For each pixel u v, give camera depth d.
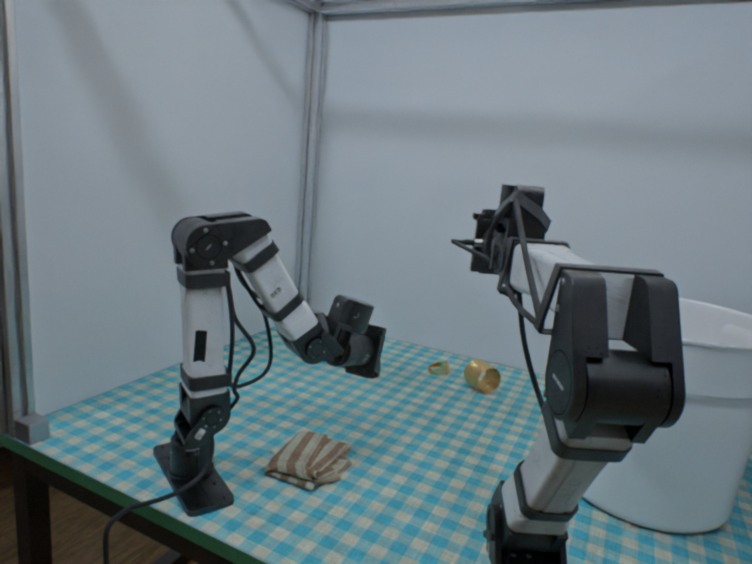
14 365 0.901
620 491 0.821
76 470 0.853
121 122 1.051
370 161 1.555
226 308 1.424
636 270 0.470
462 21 1.379
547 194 1.348
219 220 0.767
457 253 1.478
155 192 1.153
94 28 0.970
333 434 1.025
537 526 0.575
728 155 1.166
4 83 0.824
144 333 1.190
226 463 0.902
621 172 1.265
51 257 0.970
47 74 0.910
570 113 1.296
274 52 1.424
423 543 0.749
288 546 0.723
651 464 0.789
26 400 0.932
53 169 0.946
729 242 1.189
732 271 1.195
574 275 0.446
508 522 0.590
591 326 0.433
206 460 0.838
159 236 1.182
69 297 1.014
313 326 0.878
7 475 1.961
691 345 0.731
